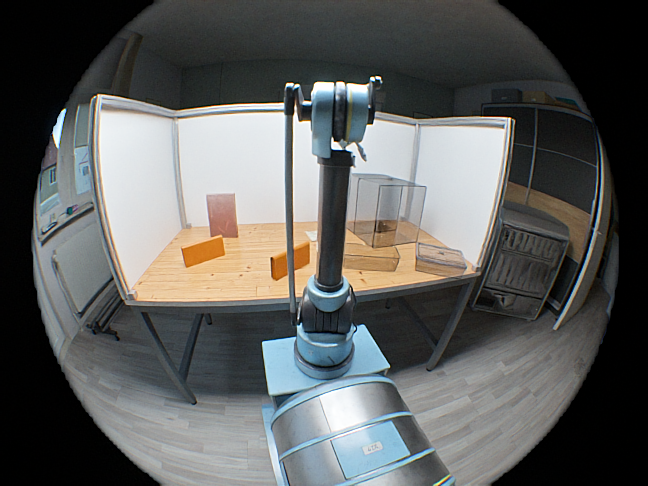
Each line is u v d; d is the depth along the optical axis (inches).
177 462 22.12
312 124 14.30
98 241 57.77
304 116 15.13
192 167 45.14
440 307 73.17
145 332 27.03
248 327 62.03
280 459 16.39
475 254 38.45
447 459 26.44
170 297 26.23
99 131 15.87
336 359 23.88
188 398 35.36
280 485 20.71
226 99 126.60
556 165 59.75
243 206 51.66
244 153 46.89
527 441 20.57
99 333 45.33
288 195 15.32
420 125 51.28
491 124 30.51
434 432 33.34
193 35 68.47
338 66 128.60
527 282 57.82
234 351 53.17
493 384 41.59
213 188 48.28
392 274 35.35
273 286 31.04
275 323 64.72
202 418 34.13
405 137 53.06
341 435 15.73
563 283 59.06
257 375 47.33
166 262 34.40
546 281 54.64
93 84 36.81
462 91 134.75
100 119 16.16
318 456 14.36
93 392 25.99
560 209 60.99
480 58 76.78
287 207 15.75
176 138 40.59
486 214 35.25
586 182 44.36
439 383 45.23
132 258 27.40
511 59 61.64
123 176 24.41
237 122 43.72
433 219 51.16
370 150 52.76
